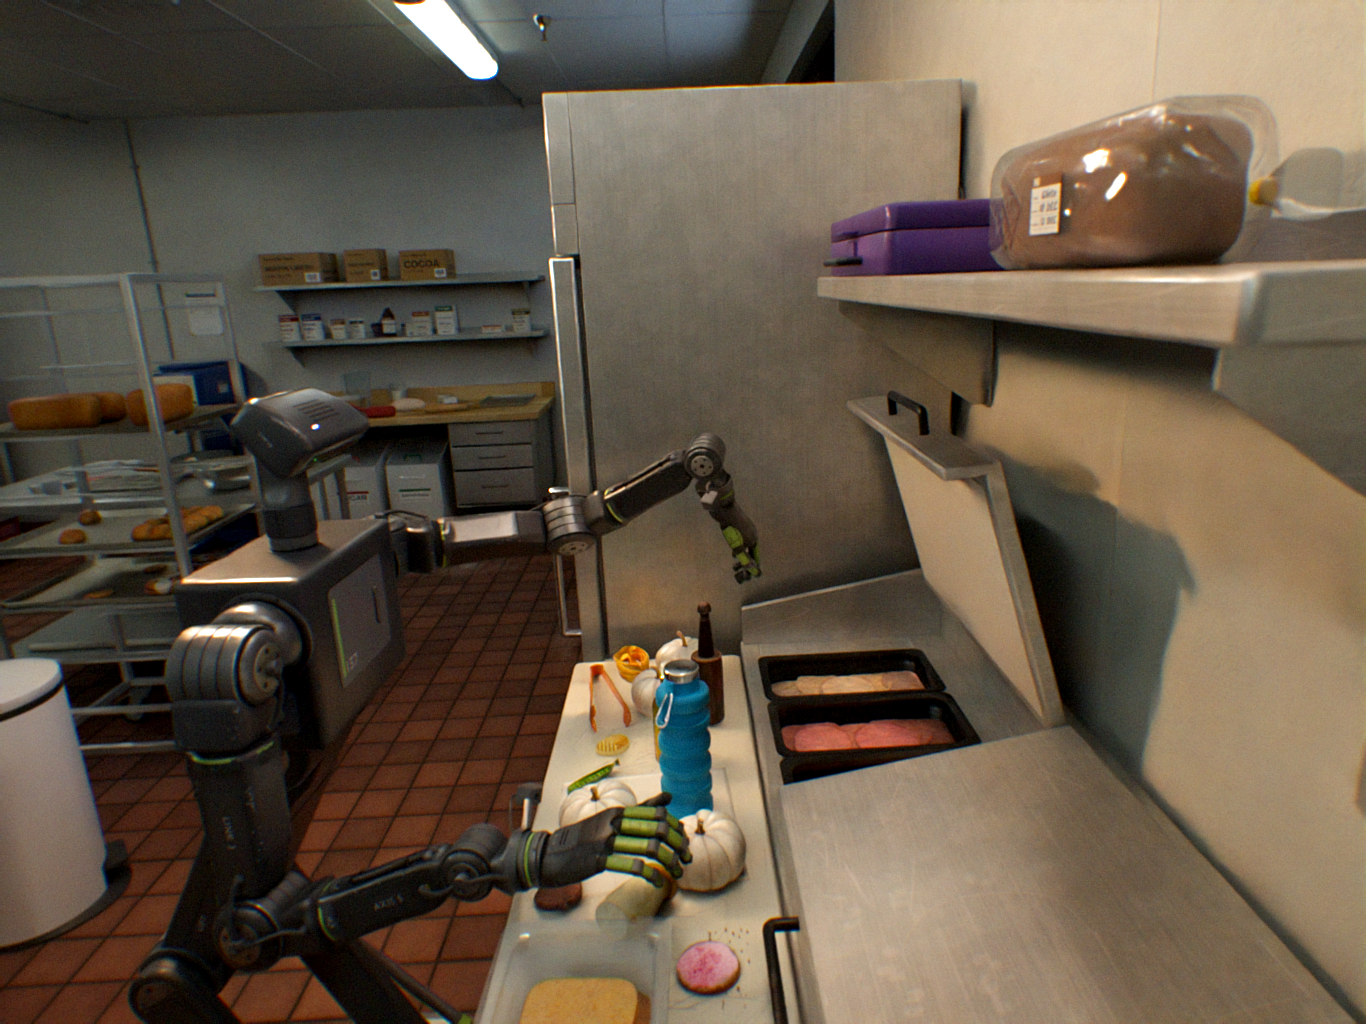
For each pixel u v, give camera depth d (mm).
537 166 5517
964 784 1011
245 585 1028
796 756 1282
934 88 1512
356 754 3074
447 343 5777
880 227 1058
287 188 5496
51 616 4559
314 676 1058
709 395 1634
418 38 3913
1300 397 439
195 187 5475
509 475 5250
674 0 3530
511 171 5519
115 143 5394
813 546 1718
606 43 4120
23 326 5651
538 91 5082
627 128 1510
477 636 4073
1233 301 378
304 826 1339
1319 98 711
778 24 3926
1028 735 1076
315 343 5452
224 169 5454
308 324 5471
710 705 1398
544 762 2973
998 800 970
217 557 3075
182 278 2744
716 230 1559
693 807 1153
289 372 5787
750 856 1088
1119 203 644
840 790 1051
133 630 3693
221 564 1097
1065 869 850
